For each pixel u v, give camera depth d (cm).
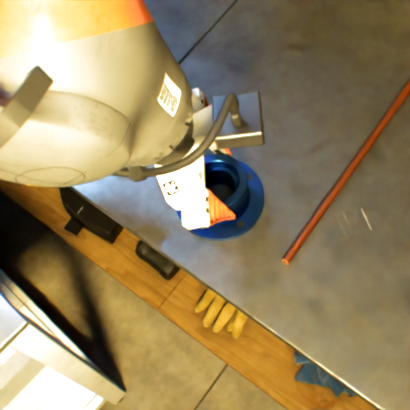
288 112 73.5
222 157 65.7
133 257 139.5
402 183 68.3
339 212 67.4
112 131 35.8
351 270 64.5
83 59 34.4
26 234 168.2
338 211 67.5
